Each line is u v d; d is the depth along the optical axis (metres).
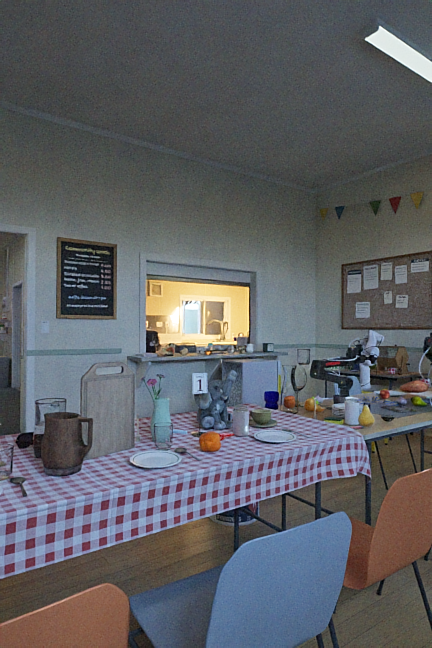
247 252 5.394
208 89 3.557
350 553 1.392
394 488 1.135
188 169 4.899
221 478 1.356
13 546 1.014
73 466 1.298
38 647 0.615
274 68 3.270
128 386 1.582
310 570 0.914
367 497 1.966
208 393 1.916
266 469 1.469
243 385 4.165
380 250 5.252
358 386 3.738
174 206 4.788
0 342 9.532
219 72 3.322
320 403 2.601
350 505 2.828
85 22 2.786
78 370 4.150
